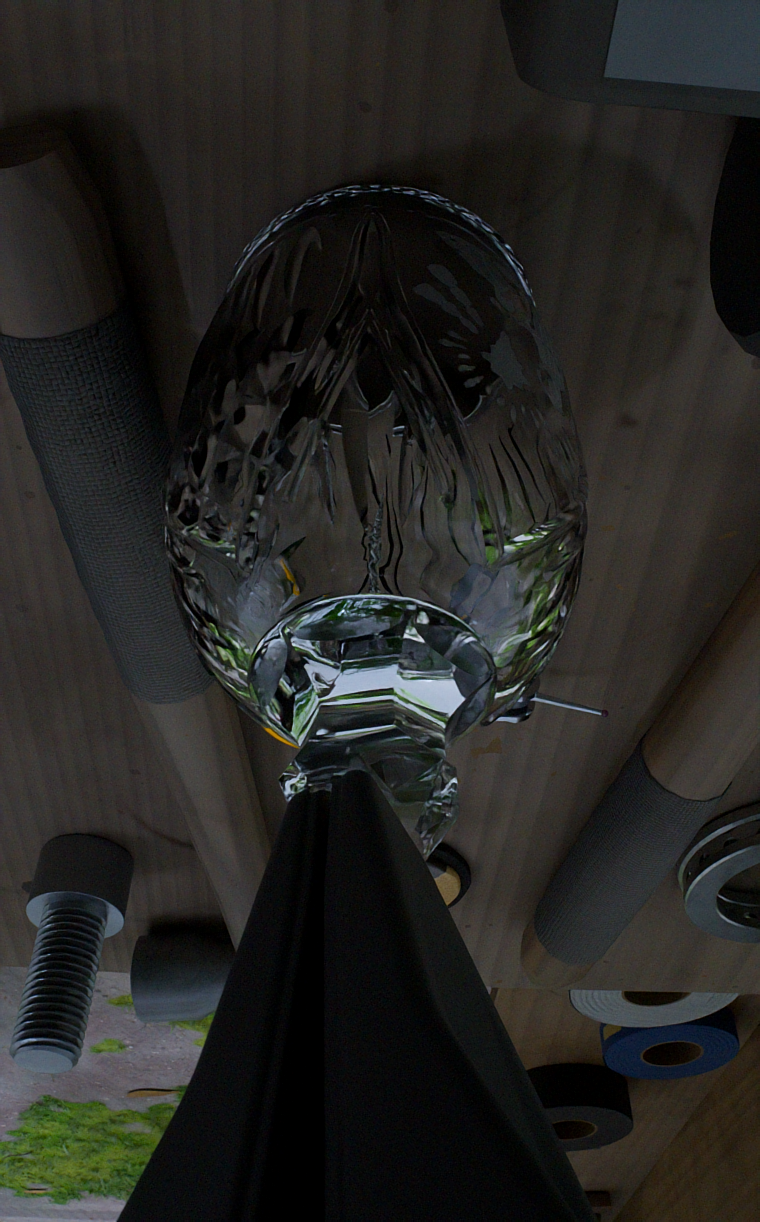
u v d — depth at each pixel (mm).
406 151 190
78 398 195
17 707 295
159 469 215
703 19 86
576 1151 1107
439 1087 57
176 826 334
